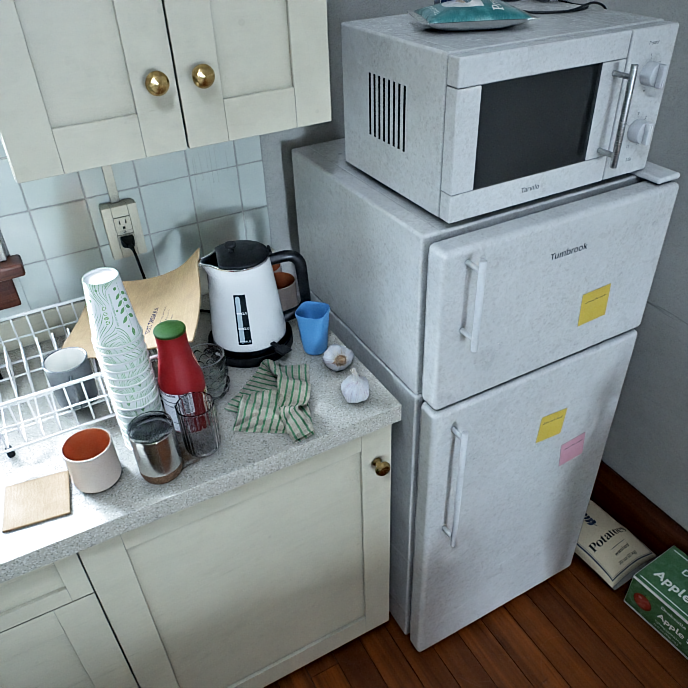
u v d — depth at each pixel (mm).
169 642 1297
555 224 1086
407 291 1139
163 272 1484
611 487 2037
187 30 910
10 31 810
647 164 1234
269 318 1289
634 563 1876
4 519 1008
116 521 1012
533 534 1662
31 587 1046
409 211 1121
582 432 1507
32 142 887
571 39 971
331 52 1416
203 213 1457
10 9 798
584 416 1472
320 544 1375
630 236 1205
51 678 1182
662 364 1732
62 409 1113
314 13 985
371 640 1779
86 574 1086
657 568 1784
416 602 1590
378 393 1235
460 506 1408
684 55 1409
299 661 1571
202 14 909
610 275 1238
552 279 1156
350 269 1326
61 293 1392
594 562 1882
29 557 965
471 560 1567
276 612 1427
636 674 1675
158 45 902
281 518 1267
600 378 1420
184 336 1070
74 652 1176
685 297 1602
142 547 1122
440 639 1717
